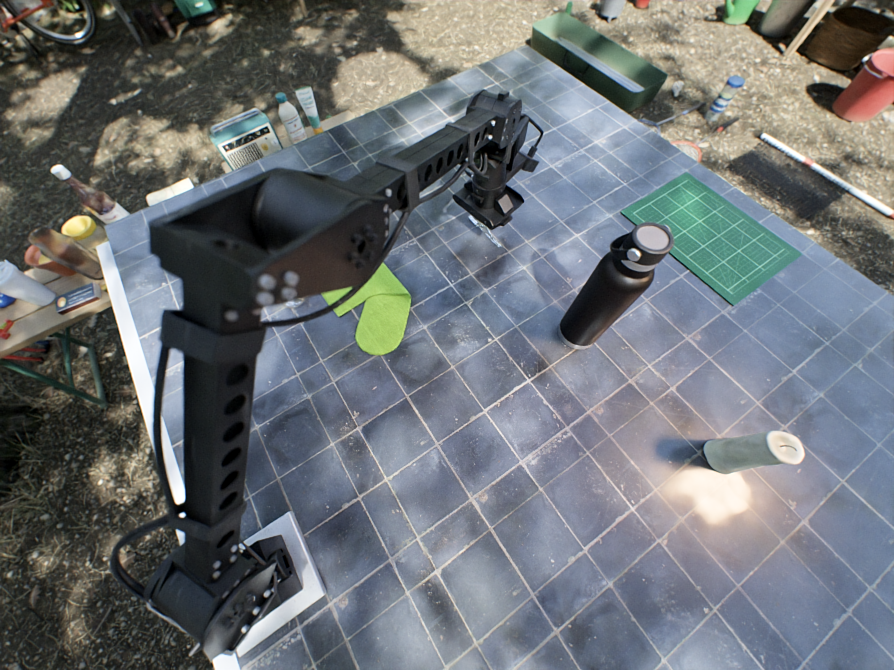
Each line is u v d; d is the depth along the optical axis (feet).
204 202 0.704
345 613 1.559
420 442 1.862
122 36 8.798
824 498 1.686
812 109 6.711
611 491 1.731
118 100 7.646
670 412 1.883
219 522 0.947
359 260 0.864
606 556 1.617
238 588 1.086
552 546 1.641
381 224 0.889
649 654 1.465
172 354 2.132
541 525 1.679
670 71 7.433
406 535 1.680
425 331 2.139
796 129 6.540
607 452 1.808
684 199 2.507
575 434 1.852
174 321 0.658
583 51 7.670
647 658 1.460
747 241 2.333
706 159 6.282
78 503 4.200
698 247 2.326
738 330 2.072
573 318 1.853
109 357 5.010
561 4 8.757
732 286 2.191
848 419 1.837
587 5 8.679
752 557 1.596
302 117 7.172
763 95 6.991
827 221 5.613
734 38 7.848
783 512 1.667
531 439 1.849
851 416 1.843
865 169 6.034
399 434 1.883
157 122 7.261
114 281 2.393
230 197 0.741
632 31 8.076
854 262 5.247
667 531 1.651
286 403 1.977
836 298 2.139
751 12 7.904
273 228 0.795
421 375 2.020
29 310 3.608
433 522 1.700
